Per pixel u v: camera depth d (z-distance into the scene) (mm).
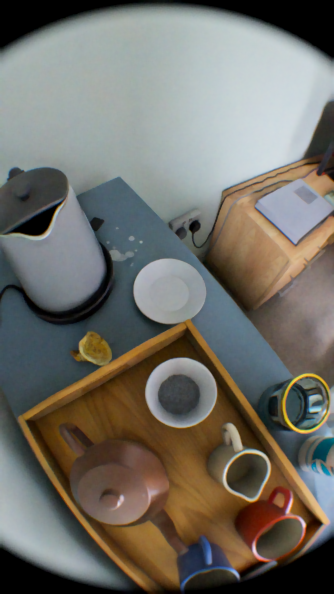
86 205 556
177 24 328
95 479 227
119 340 428
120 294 463
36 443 311
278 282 1062
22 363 404
